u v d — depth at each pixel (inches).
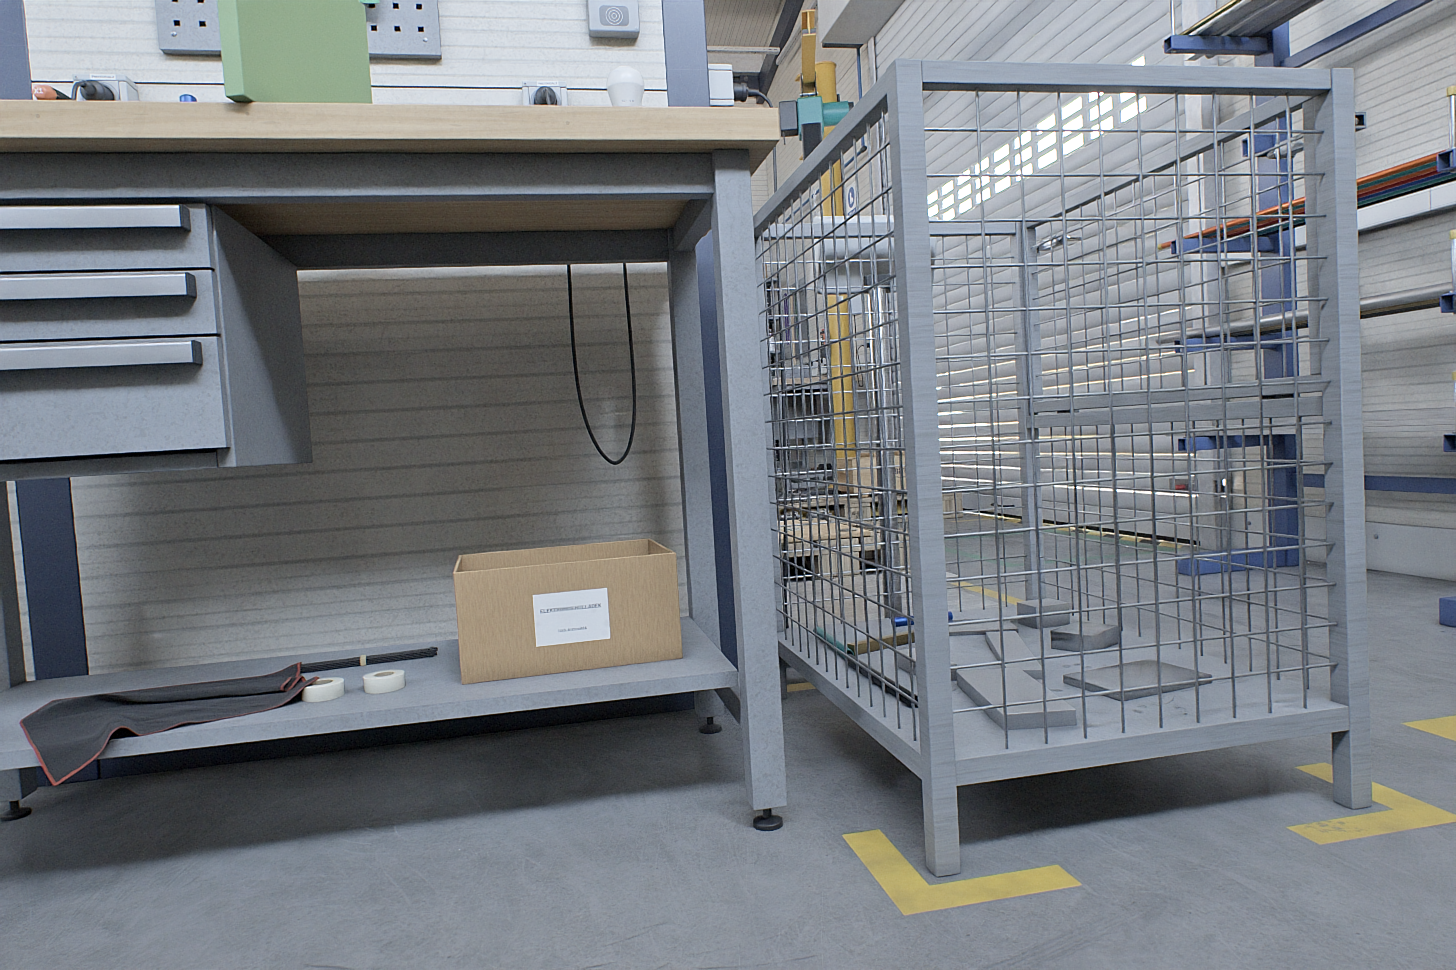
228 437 42.47
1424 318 100.60
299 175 41.81
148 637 61.23
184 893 43.93
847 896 39.86
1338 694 45.58
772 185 358.43
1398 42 101.32
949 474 215.87
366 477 63.54
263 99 40.47
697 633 57.90
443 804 53.14
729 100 68.19
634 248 60.90
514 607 49.11
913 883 40.56
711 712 62.73
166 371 41.44
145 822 53.16
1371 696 62.37
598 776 56.13
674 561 51.18
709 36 345.06
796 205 328.83
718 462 68.37
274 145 40.72
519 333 65.20
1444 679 65.12
